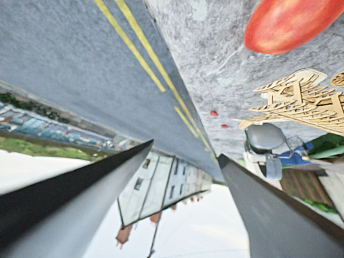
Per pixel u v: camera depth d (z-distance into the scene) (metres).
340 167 0.457
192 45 0.162
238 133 0.442
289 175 4.734
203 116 0.363
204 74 0.206
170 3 0.125
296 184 4.466
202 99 0.278
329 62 0.151
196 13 0.128
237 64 0.175
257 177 0.060
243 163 0.900
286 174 4.795
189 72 0.208
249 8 0.116
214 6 0.120
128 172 0.056
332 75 0.166
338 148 0.381
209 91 0.246
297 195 4.261
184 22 0.138
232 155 0.895
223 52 0.162
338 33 0.122
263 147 0.292
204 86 0.235
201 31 0.144
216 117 0.352
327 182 3.924
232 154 0.858
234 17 0.125
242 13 0.121
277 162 0.257
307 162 0.969
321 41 0.131
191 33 0.148
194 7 0.124
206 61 0.181
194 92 0.259
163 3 0.126
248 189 0.059
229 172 0.076
